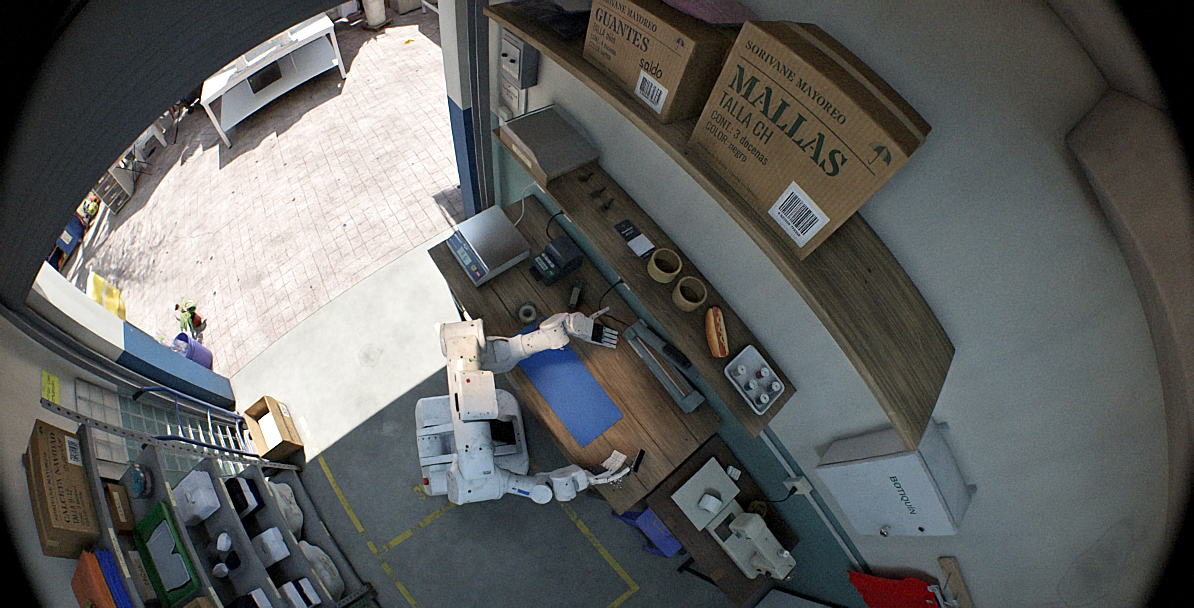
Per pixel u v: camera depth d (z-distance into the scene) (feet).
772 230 1.890
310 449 6.549
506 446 5.839
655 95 1.953
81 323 1.877
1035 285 1.199
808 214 1.645
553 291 5.558
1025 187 1.036
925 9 0.960
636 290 3.737
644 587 6.752
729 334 3.738
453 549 6.465
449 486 3.288
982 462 1.939
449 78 5.175
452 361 3.449
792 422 3.984
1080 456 1.003
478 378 3.105
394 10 12.772
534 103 4.528
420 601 5.920
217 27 1.496
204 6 1.166
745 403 3.502
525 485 4.154
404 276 8.297
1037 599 1.271
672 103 1.907
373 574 5.921
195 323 6.580
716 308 3.630
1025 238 1.164
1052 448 1.268
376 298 7.994
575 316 4.622
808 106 1.304
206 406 4.490
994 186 1.222
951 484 2.119
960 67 1.019
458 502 3.108
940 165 1.474
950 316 1.871
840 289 1.841
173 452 3.732
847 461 2.969
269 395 6.709
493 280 5.468
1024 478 1.546
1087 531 0.825
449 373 3.448
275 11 1.904
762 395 3.394
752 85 1.451
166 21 0.896
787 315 3.264
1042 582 1.253
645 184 3.857
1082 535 0.875
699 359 3.586
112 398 2.522
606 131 3.814
